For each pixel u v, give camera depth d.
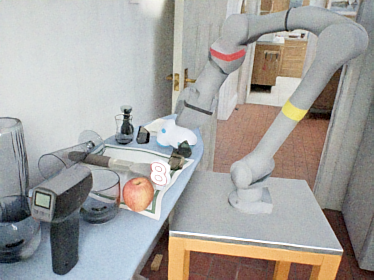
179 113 0.840
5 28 0.631
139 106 1.335
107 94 1.061
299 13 0.578
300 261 0.679
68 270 0.483
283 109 0.650
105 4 0.966
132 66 1.212
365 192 1.721
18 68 0.678
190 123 0.861
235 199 0.792
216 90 0.790
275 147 0.696
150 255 1.733
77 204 0.464
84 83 0.922
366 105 1.898
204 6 1.499
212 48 0.733
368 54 1.797
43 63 0.748
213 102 0.822
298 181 0.926
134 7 1.153
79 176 0.466
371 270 1.617
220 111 4.047
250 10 4.330
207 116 0.845
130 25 1.145
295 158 3.016
